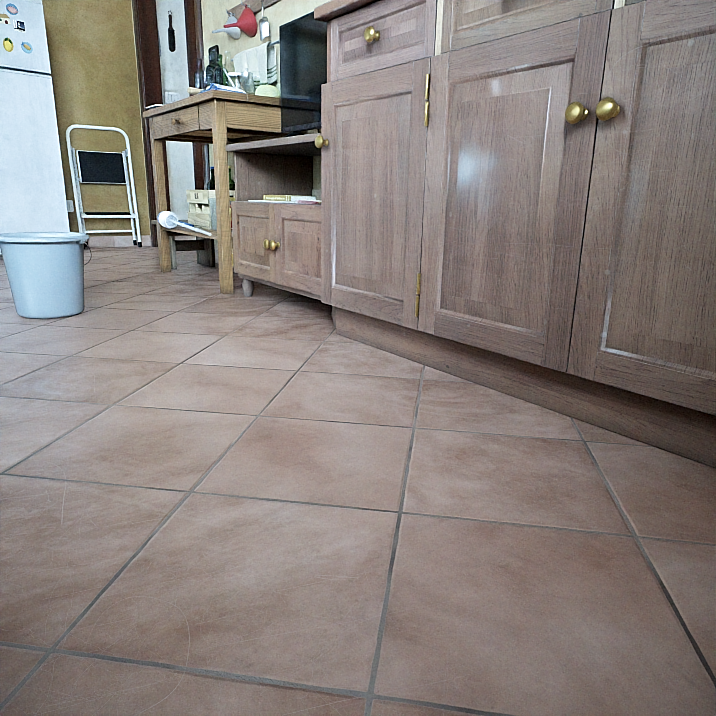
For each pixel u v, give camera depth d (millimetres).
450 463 947
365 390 1292
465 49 1176
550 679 528
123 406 1172
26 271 1872
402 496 841
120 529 748
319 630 581
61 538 727
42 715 485
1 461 929
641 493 863
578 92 993
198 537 733
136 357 1516
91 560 685
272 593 633
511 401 1239
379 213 1473
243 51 2771
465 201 1234
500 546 725
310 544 722
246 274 2315
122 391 1259
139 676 524
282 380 1351
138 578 655
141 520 769
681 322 910
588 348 1045
